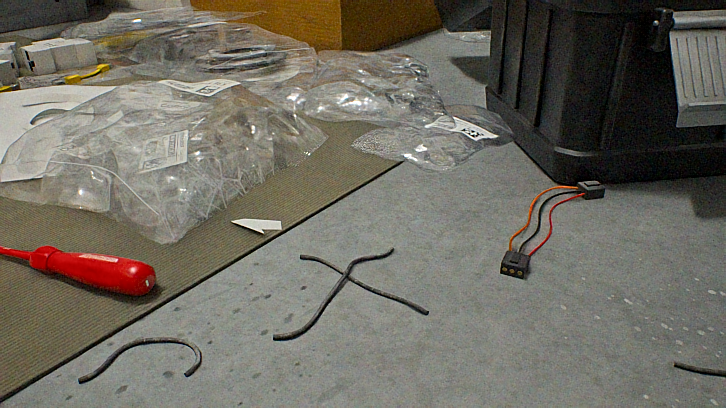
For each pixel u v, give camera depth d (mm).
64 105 668
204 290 355
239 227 418
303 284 359
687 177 483
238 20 988
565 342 306
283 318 329
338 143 563
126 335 319
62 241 405
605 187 472
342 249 395
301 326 323
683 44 395
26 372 290
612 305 334
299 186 478
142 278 334
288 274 369
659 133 453
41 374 290
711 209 435
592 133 445
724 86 394
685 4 395
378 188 479
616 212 434
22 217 439
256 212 438
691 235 402
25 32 1149
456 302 339
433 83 759
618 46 411
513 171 504
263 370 292
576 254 383
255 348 307
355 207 449
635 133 450
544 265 372
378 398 274
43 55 821
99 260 344
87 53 865
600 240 398
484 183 483
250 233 410
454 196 463
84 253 356
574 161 456
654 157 462
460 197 461
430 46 959
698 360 293
